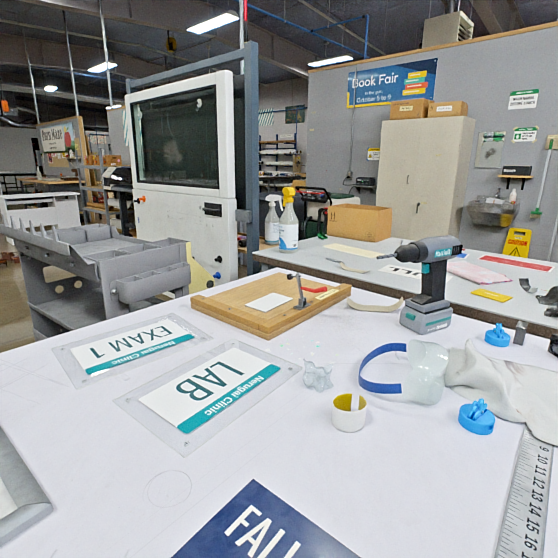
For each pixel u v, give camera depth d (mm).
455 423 587
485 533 413
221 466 502
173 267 1221
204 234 2068
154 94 2129
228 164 1828
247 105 1745
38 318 1530
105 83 14434
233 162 1849
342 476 487
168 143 2348
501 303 1093
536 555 388
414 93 4373
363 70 4742
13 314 3139
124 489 465
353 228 1954
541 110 3601
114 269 1078
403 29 8055
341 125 5145
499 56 3740
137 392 662
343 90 5009
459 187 4030
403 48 9180
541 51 3510
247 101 1740
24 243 1339
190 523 422
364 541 403
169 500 450
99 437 552
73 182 7410
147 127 2479
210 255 2071
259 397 652
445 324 918
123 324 936
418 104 4021
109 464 503
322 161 5488
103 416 598
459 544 401
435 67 4156
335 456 521
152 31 8864
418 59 4272
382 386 628
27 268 1463
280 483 476
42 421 585
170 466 501
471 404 600
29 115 19187
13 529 402
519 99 3698
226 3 7268
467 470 497
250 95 1719
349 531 414
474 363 670
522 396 620
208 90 1985
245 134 1795
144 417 597
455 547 397
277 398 649
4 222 1228
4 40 8706
